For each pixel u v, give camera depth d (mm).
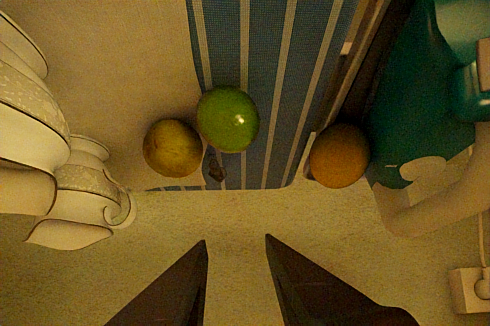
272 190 626
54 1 202
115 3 197
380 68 268
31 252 564
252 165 415
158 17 204
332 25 218
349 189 640
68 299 555
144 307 88
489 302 581
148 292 95
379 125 301
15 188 238
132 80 256
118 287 566
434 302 611
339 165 330
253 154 388
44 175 236
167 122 290
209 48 231
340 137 326
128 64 239
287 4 202
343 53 271
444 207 256
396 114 263
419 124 248
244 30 218
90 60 235
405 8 226
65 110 286
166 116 305
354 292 90
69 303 553
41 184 237
